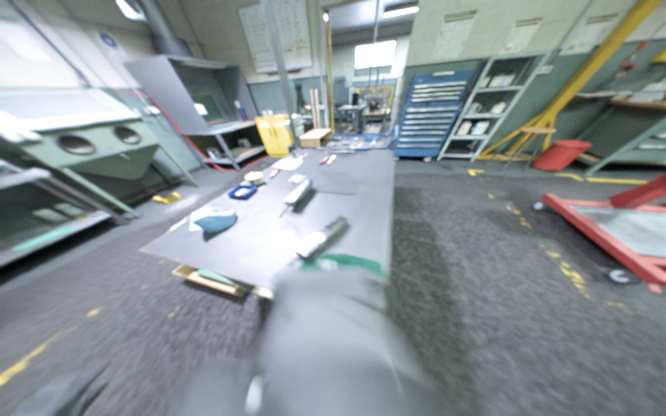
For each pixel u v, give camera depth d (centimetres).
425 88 208.9
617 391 67.5
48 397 23.2
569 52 177.9
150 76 199.2
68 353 90.8
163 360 85.5
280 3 206.8
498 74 192.6
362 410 5.6
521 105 219.3
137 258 144.1
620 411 63.5
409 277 113.2
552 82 197.1
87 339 95.7
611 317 87.6
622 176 199.0
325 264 24.9
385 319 93.8
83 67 173.5
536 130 196.8
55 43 157.1
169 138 255.0
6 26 136.5
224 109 309.4
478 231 143.0
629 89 186.0
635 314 87.9
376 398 6.1
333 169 91.3
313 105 273.8
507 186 198.1
